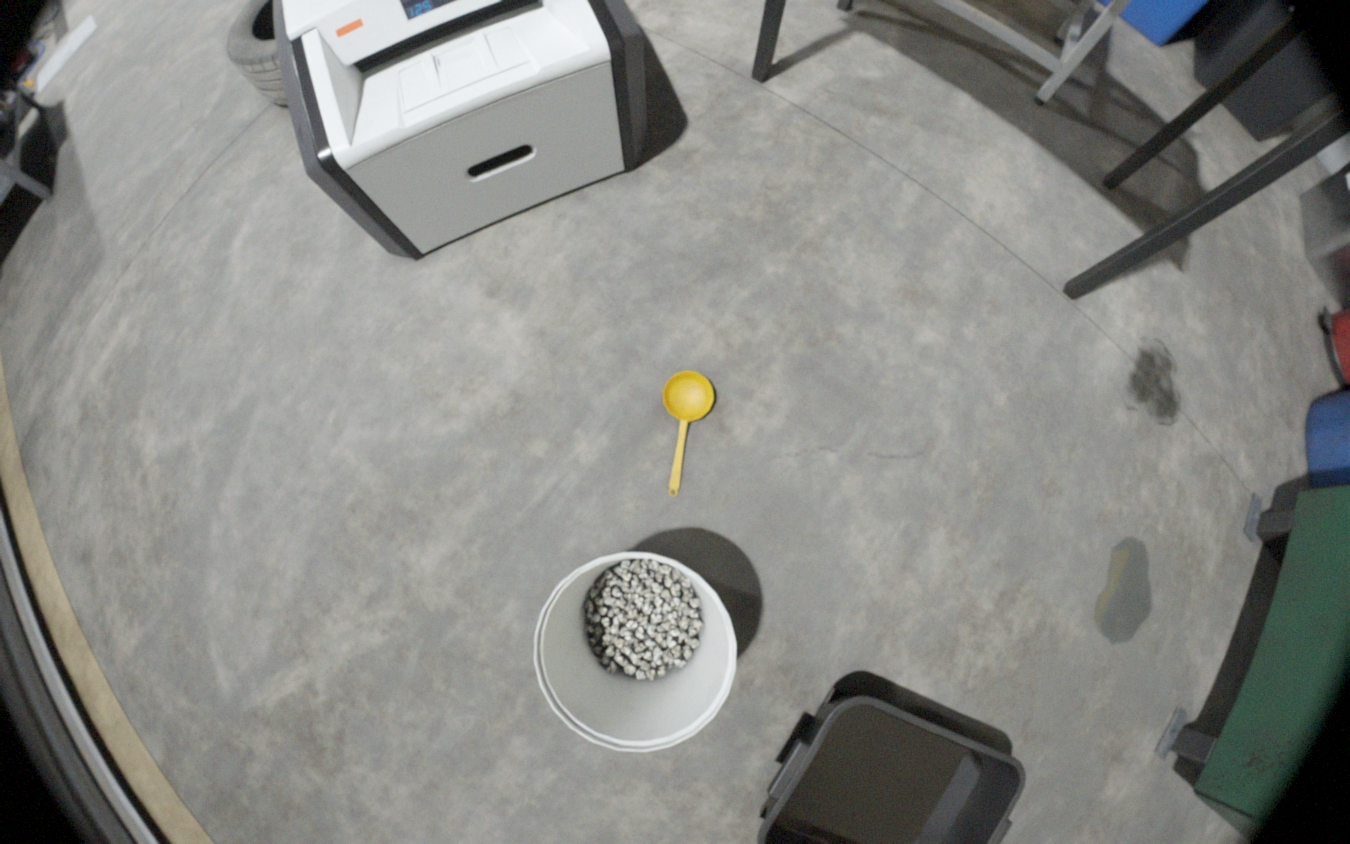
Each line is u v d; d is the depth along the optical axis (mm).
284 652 695
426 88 632
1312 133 288
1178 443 768
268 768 635
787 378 813
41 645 621
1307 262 901
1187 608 681
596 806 640
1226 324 838
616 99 730
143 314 875
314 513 760
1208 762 503
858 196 906
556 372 820
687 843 622
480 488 771
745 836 624
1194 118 636
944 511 752
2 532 688
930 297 849
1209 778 479
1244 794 391
